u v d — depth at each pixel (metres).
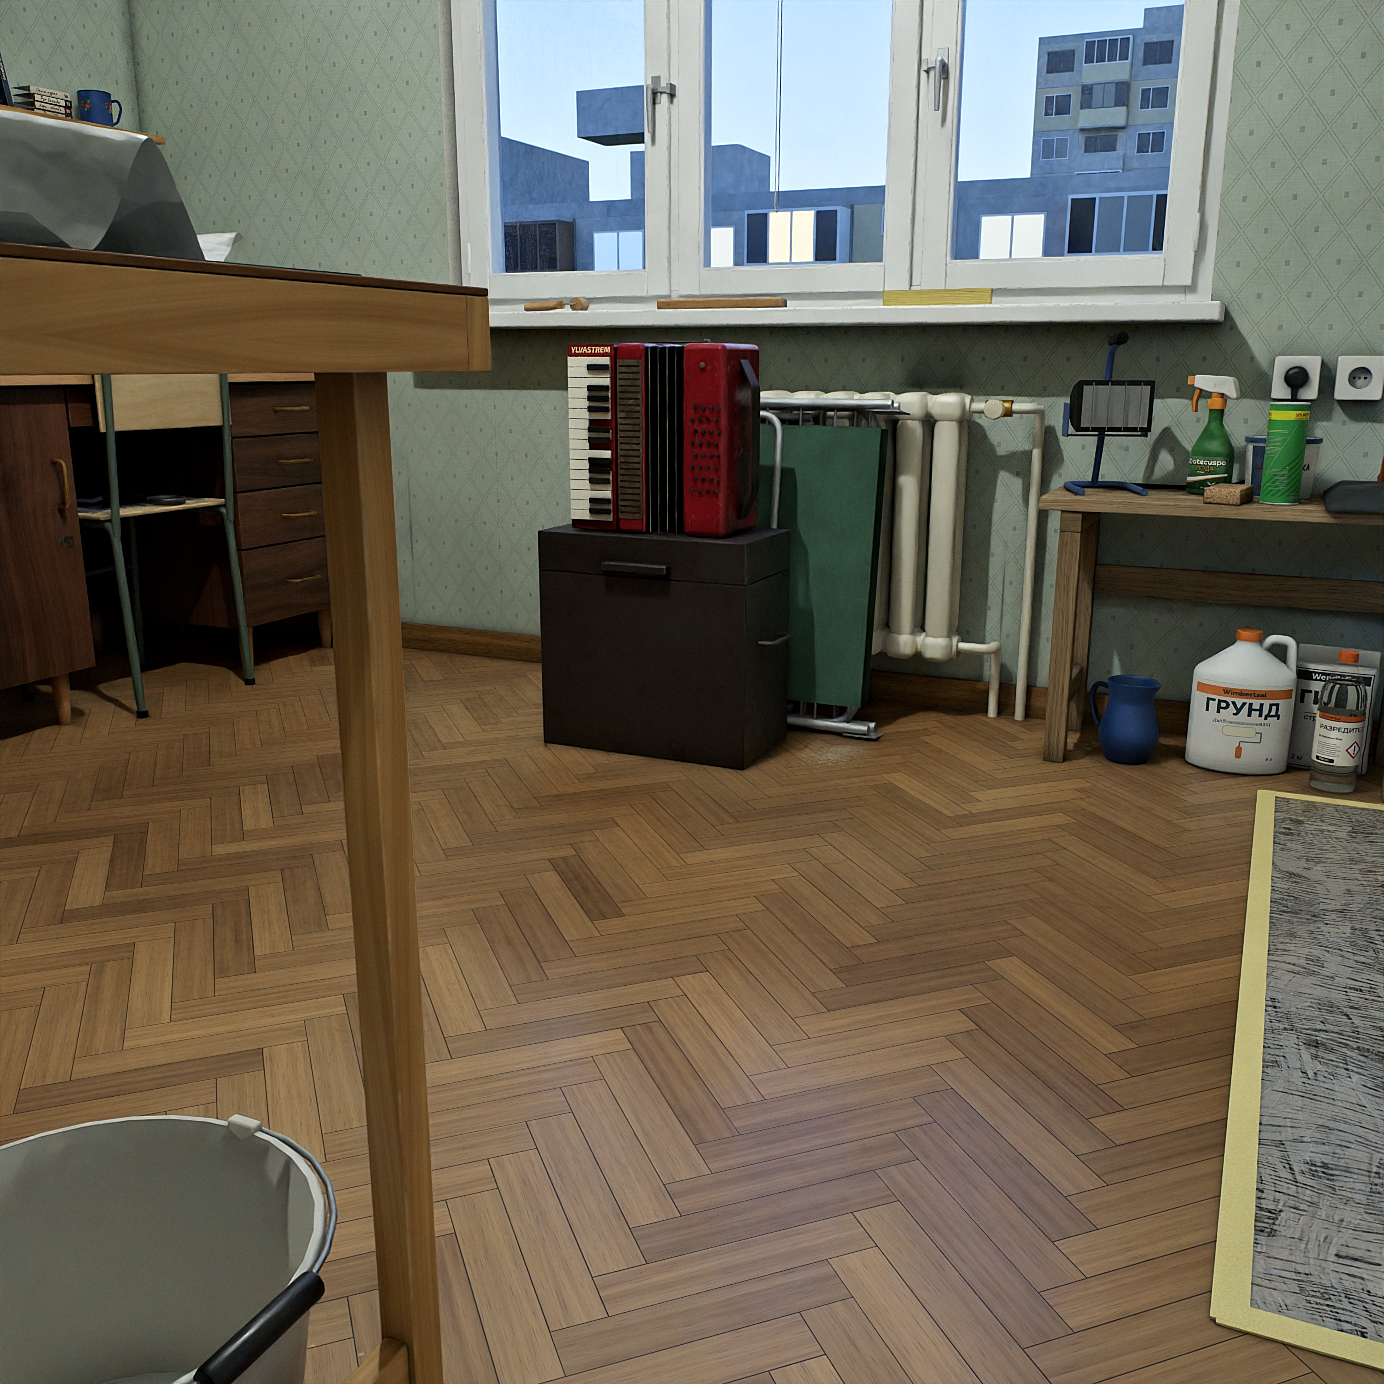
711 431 2.375
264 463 3.159
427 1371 0.773
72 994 1.592
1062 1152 1.279
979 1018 1.540
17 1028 1.511
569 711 2.609
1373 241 2.391
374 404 0.634
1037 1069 1.429
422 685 3.119
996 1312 1.063
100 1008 1.558
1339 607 2.488
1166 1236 1.156
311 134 3.295
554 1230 1.162
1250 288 2.492
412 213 3.225
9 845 2.081
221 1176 0.884
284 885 1.925
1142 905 1.863
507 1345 1.026
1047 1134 1.309
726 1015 1.546
